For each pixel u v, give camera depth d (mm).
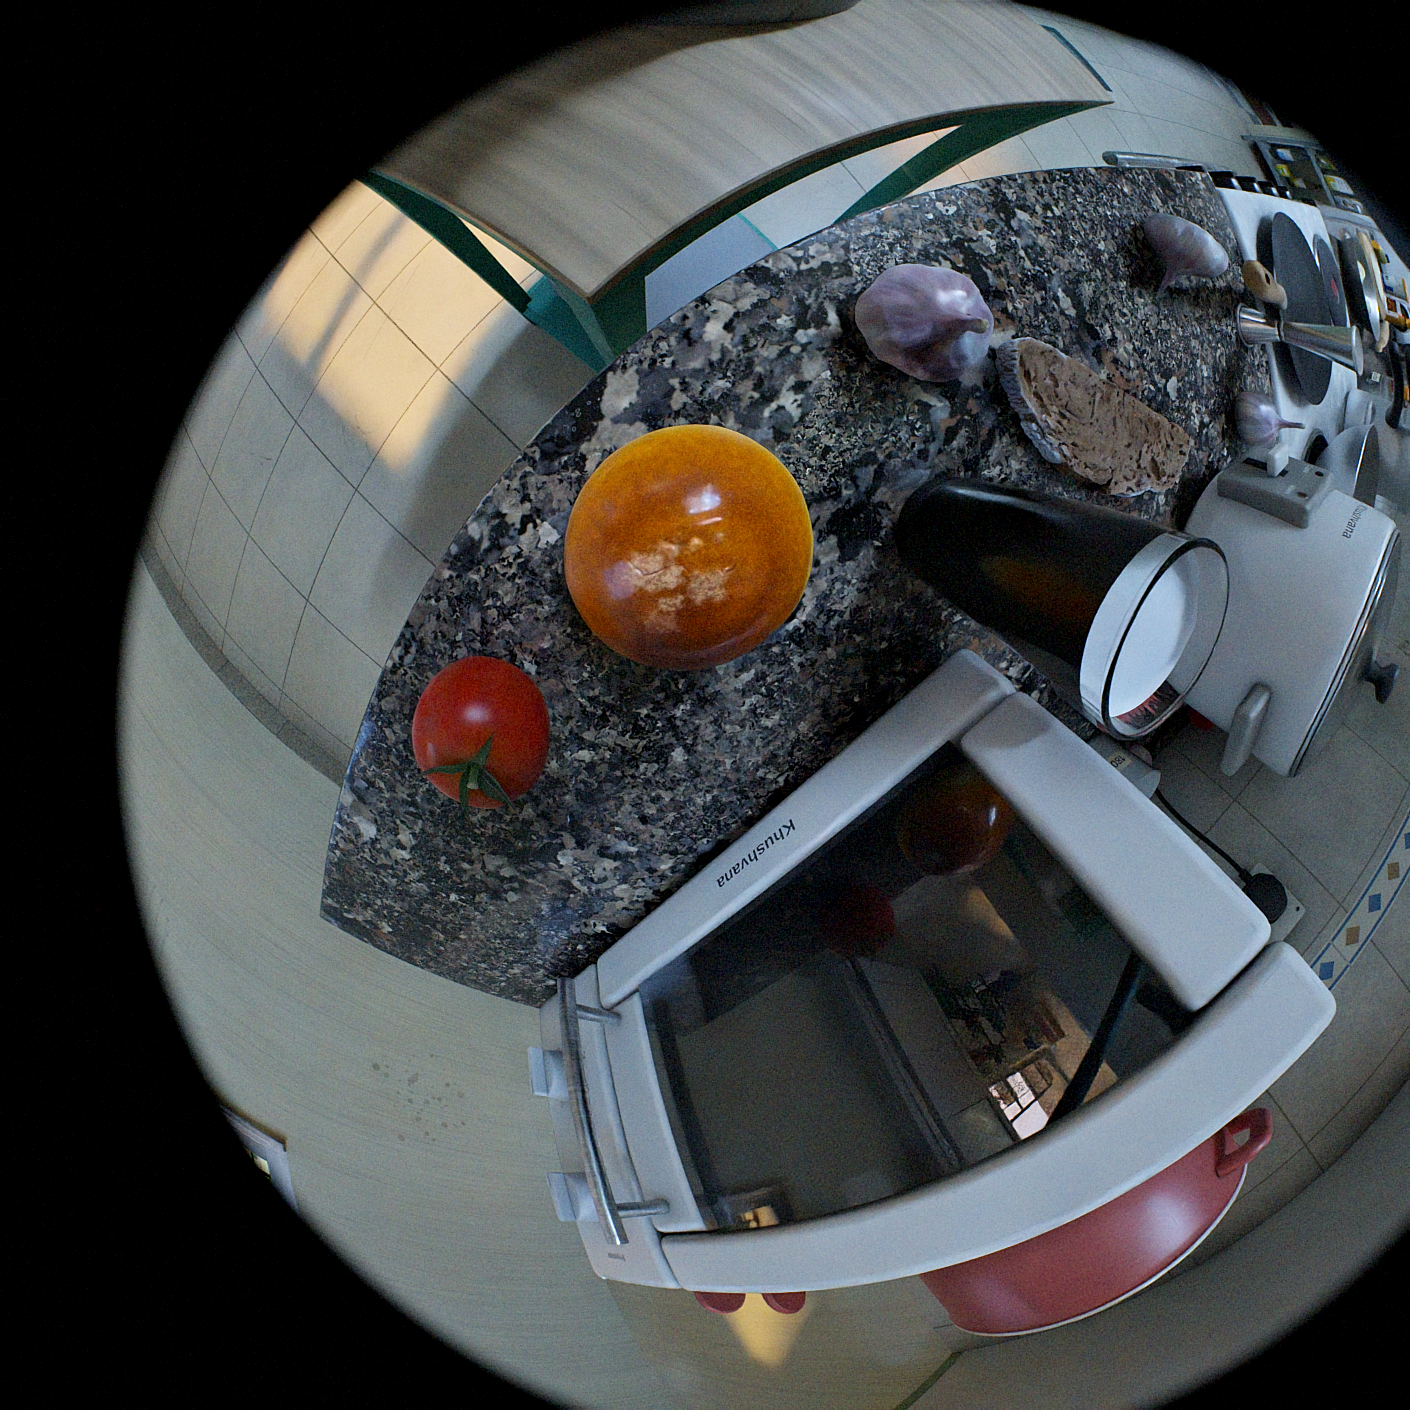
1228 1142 125
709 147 68
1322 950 278
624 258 96
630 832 249
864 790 230
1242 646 247
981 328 108
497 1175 418
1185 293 166
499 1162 453
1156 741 481
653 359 125
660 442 122
